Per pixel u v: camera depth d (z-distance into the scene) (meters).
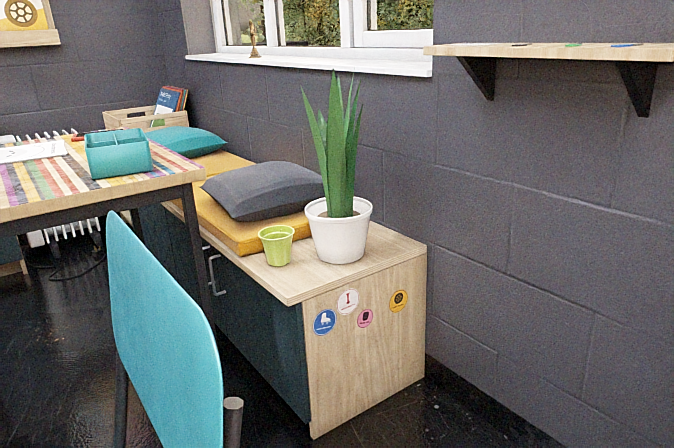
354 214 1.323
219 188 1.522
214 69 2.291
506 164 1.102
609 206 0.936
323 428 1.340
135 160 1.098
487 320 1.268
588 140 0.937
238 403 0.402
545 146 1.014
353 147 1.221
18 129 2.517
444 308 1.393
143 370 0.547
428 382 1.521
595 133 0.923
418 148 1.319
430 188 1.319
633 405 0.997
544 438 1.206
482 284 1.251
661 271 0.888
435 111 1.236
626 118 0.872
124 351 0.627
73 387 1.573
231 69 2.142
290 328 1.224
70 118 2.638
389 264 1.314
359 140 1.522
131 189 1.060
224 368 1.628
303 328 1.207
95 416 1.449
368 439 1.324
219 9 2.489
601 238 0.964
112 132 1.231
